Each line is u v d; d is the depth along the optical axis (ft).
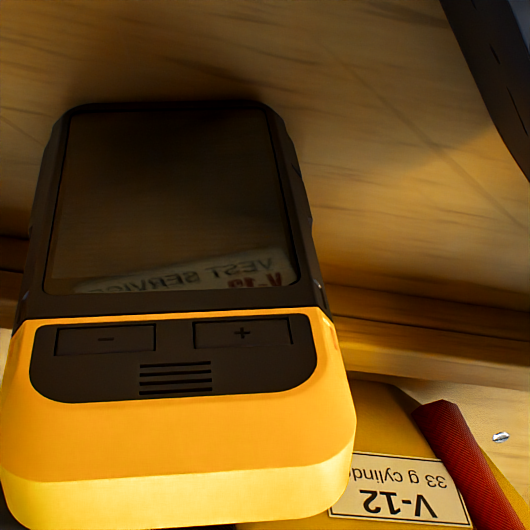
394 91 0.868
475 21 0.615
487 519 0.907
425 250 1.005
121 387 0.528
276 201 0.699
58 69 0.817
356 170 0.924
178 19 0.797
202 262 0.632
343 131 0.892
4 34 0.790
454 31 0.817
